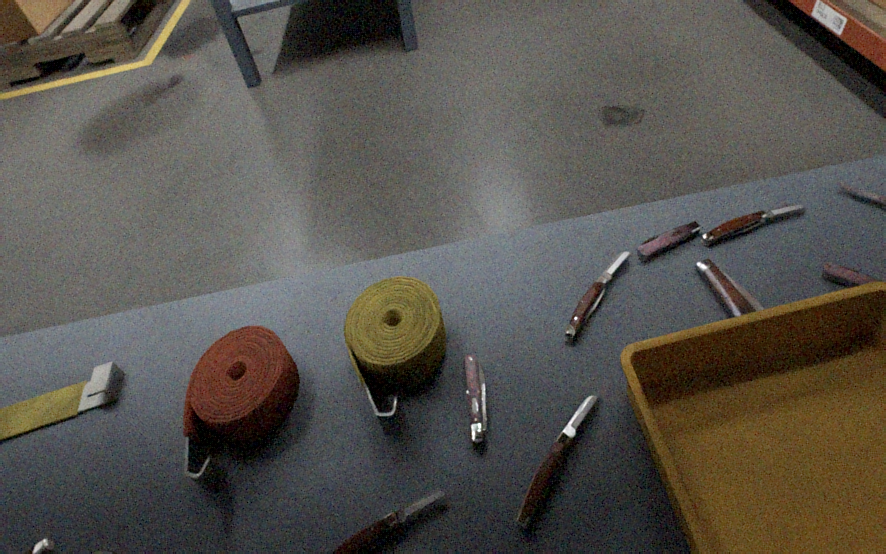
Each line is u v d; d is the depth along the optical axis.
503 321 0.620
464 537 0.473
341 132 1.367
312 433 0.567
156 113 1.629
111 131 1.603
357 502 0.510
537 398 0.549
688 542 0.429
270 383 0.557
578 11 1.594
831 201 0.654
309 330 0.661
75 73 1.969
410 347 0.557
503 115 1.292
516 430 0.530
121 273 1.148
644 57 1.361
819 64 1.215
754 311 0.553
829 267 0.577
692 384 0.526
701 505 0.453
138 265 1.155
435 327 0.568
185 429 0.537
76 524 0.544
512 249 0.692
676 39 1.394
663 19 1.476
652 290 0.612
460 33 1.627
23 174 1.520
